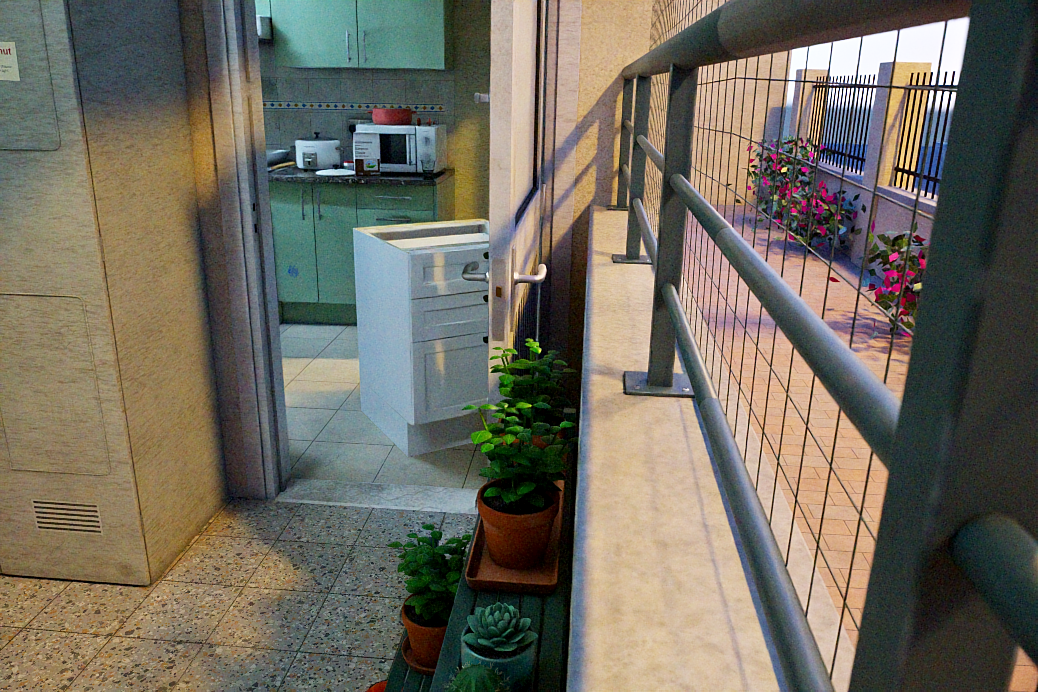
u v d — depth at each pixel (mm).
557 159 2317
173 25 2253
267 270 2579
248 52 2357
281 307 4757
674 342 910
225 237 2480
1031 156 151
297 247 4574
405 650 1382
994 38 155
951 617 183
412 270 2825
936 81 319
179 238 2347
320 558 2434
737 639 510
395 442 3210
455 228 3526
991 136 155
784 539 625
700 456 764
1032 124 149
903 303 4663
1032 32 144
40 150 1891
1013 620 150
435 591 1293
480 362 3086
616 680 473
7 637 2056
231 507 2713
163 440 2309
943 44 315
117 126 2011
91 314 2014
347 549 2484
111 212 2004
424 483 2905
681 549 609
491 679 690
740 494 430
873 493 2896
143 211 2149
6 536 2252
